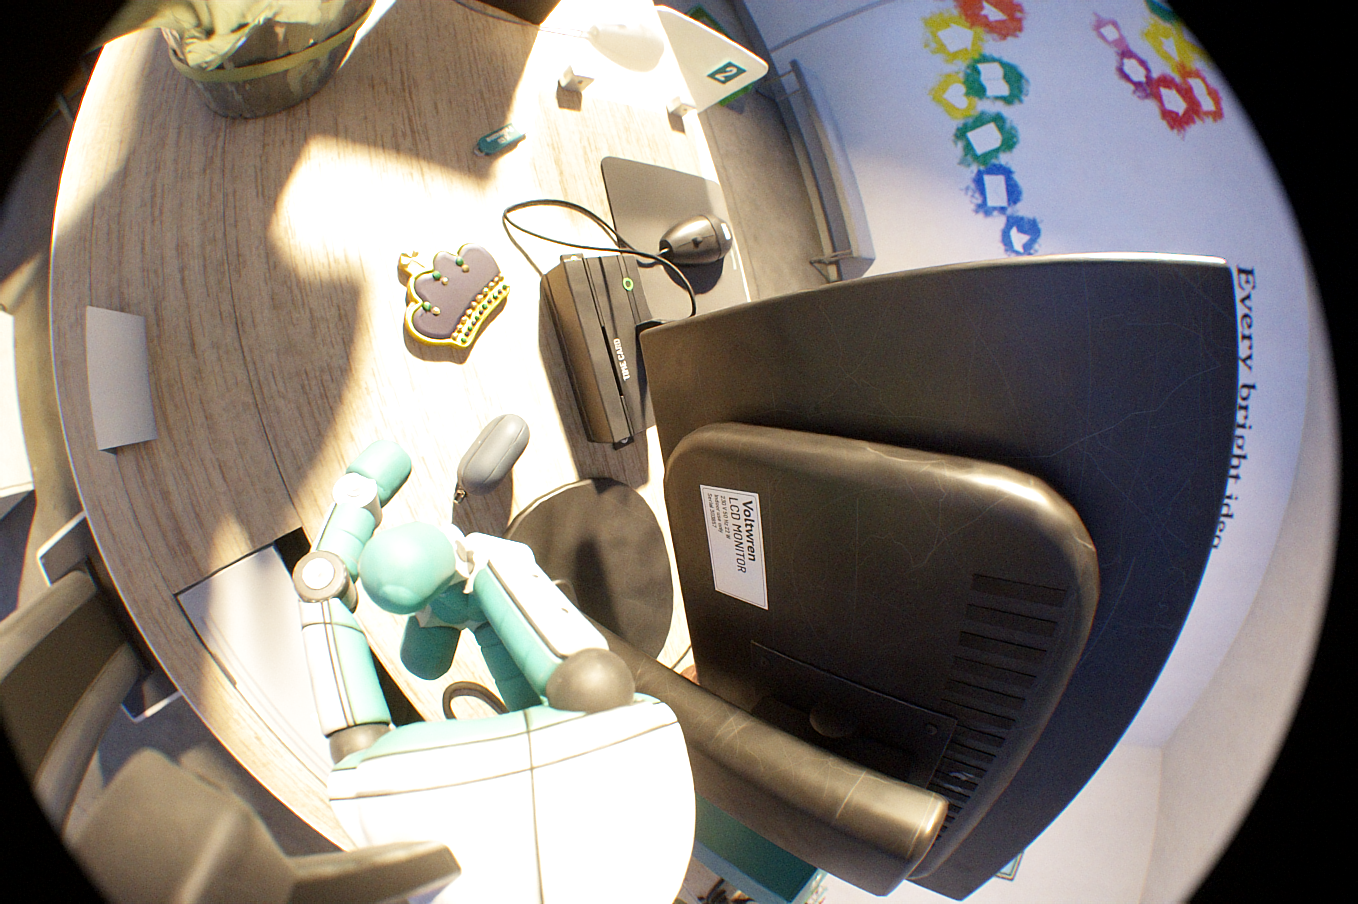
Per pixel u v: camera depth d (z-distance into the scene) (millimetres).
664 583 400
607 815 54
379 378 229
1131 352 59
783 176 2307
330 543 96
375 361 226
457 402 268
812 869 256
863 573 131
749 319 176
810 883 260
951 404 117
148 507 120
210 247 132
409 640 111
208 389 149
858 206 2187
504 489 297
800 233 2450
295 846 634
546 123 281
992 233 1722
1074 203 1175
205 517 151
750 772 137
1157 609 57
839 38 1655
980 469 98
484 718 65
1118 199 900
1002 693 91
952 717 107
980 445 112
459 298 252
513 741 58
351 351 214
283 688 180
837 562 139
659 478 403
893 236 2262
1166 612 53
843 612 142
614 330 304
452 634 117
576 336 293
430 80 204
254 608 173
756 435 165
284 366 184
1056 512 76
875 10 1325
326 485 210
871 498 122
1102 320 65
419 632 111
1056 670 74
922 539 110
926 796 93
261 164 140
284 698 179
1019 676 85
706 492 186
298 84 118
